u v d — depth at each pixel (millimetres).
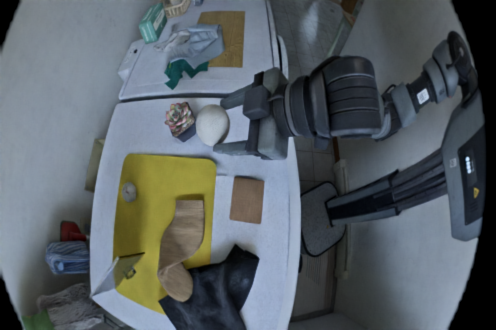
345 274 994
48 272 184
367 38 795
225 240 392
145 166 444
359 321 659
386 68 660
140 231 390
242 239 392
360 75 116
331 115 155
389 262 574
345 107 131
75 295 248
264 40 605
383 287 557
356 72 116
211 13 677
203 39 593
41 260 165
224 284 322
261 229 399
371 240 809
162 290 346
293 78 1752
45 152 247
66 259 249
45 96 216
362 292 753
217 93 533
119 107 518
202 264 371
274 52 581
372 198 607
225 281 325
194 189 425
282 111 189
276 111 195
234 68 553
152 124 488
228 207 415
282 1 2369
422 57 304
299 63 1832
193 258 375
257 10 685
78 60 346
